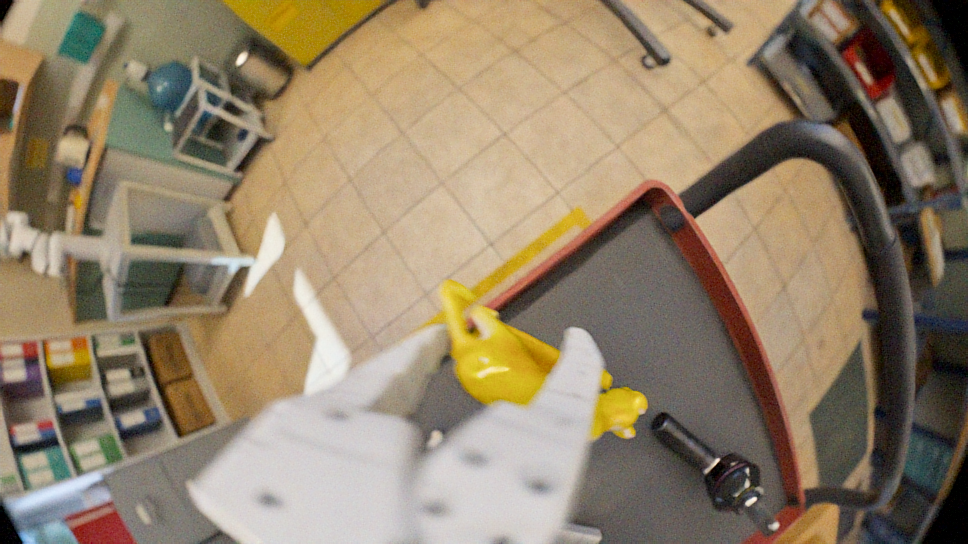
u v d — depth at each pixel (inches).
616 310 8.05
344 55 48.21
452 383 8.98
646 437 7.60
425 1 42.78
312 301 46.81
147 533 12.76
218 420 49.65
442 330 4.28
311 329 46.75
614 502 7.62
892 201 15.20
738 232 33.07
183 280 58.24
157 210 37.92
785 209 30.71
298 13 35.39
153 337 44.90
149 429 34.52
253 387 50.36
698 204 6.24
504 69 41.22
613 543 7.43
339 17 41.78
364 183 45.31
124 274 23.75
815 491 4.09
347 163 46.24
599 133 38.05
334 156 46.94
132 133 25.65
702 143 34.52
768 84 30.61
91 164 18.76
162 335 47.80
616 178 37.48
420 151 43.49
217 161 47.54
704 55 33.83
